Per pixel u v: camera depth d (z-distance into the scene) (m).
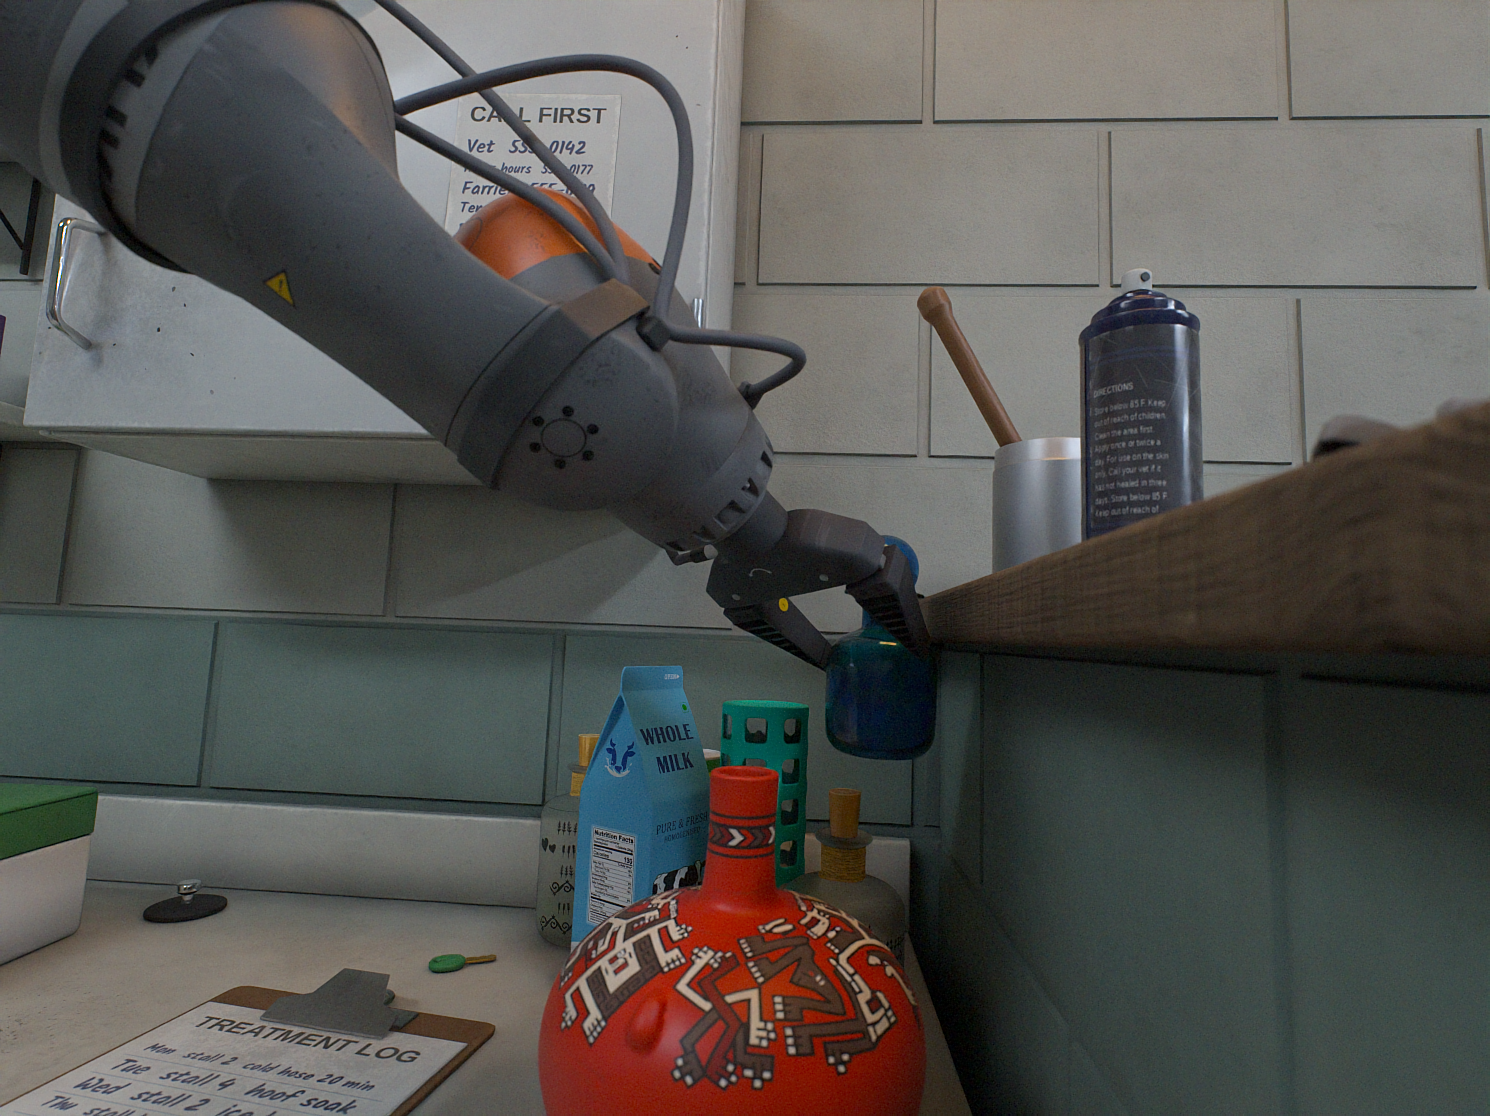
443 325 0.314
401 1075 0.493
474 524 0.883
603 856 0.621
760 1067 0.301
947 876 0.753
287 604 0.888
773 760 0.578
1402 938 0.186
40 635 0.904
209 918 0.753
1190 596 0.201
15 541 0.919
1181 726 0.296
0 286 0.963
